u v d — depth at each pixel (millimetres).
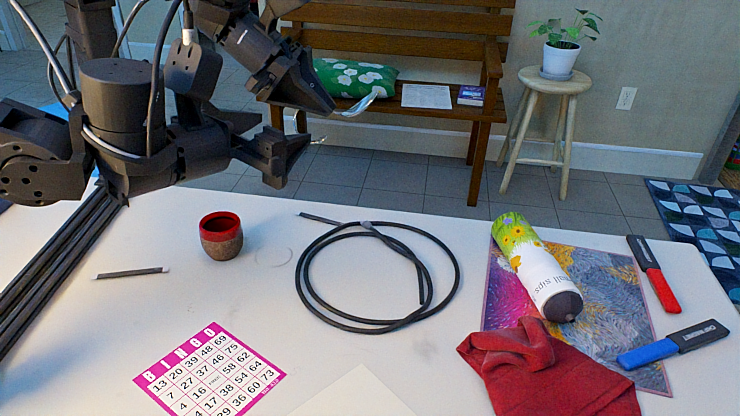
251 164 489
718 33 2233
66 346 667
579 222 2255
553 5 2269
